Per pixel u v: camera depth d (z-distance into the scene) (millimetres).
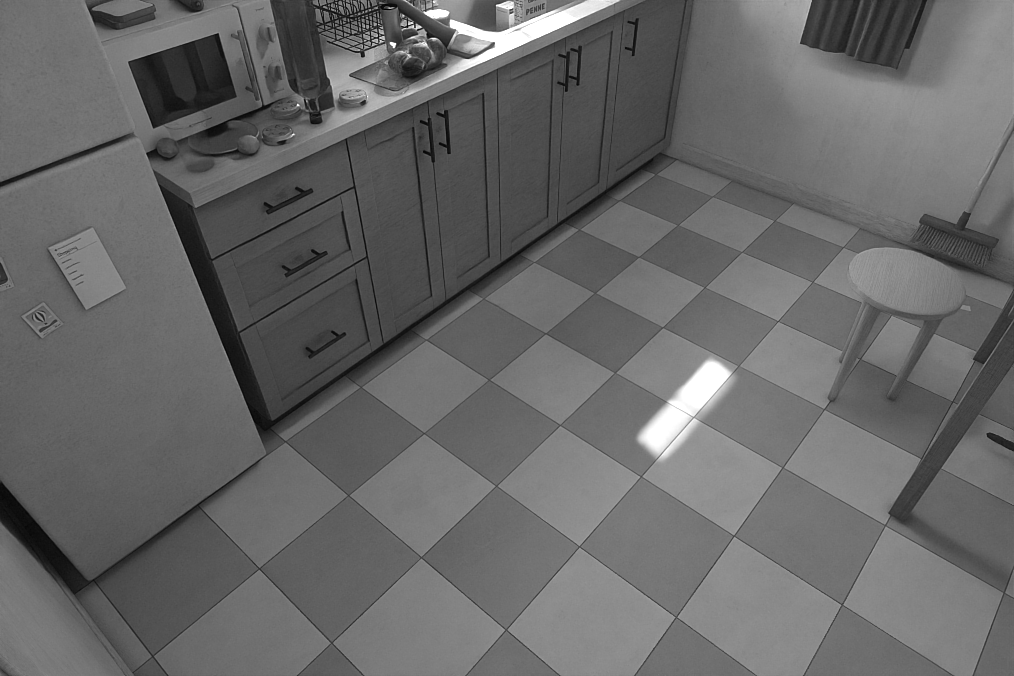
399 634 1754
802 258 2886
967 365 2433
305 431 2230
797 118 2980
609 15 2467
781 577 1862
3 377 1407
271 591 1838
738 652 1719
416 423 2252
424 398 2331
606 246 2952
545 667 1694
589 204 3183
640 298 2703
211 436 1905
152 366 1662
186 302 1654
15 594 970
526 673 1684
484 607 1804
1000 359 1556
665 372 2414
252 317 1880
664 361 2453
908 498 1926
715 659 1707
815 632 1754
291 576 1869
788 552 1915
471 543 1938
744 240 2980
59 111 1268
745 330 2568
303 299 1992
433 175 2174
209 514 2009
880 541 1938
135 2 1606
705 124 3283
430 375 2408
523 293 2728
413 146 2062
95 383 1568
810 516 1997
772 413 2277
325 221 1934
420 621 1778
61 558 1910
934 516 1995
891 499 2037
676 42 2977
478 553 1916
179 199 1621
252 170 1652
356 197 1976
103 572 1880
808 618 1780
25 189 1284
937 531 1960
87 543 1750
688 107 3294
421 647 1730
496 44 2184
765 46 2909
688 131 3362
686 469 2117
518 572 1875
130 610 1802
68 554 1723
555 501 2036
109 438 1661
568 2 2568
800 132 3004
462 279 2547
